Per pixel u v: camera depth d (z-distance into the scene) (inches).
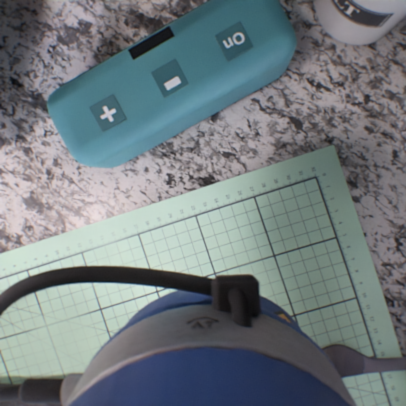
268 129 11.30
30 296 12.02
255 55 8.75
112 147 9.27
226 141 11.42
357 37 10.31
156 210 11.58
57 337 12.00
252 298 3.49
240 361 2.67
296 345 3.25
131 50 8.93
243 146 11.38
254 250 11.37
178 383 2.41
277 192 11.24
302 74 11.16
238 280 3.54
